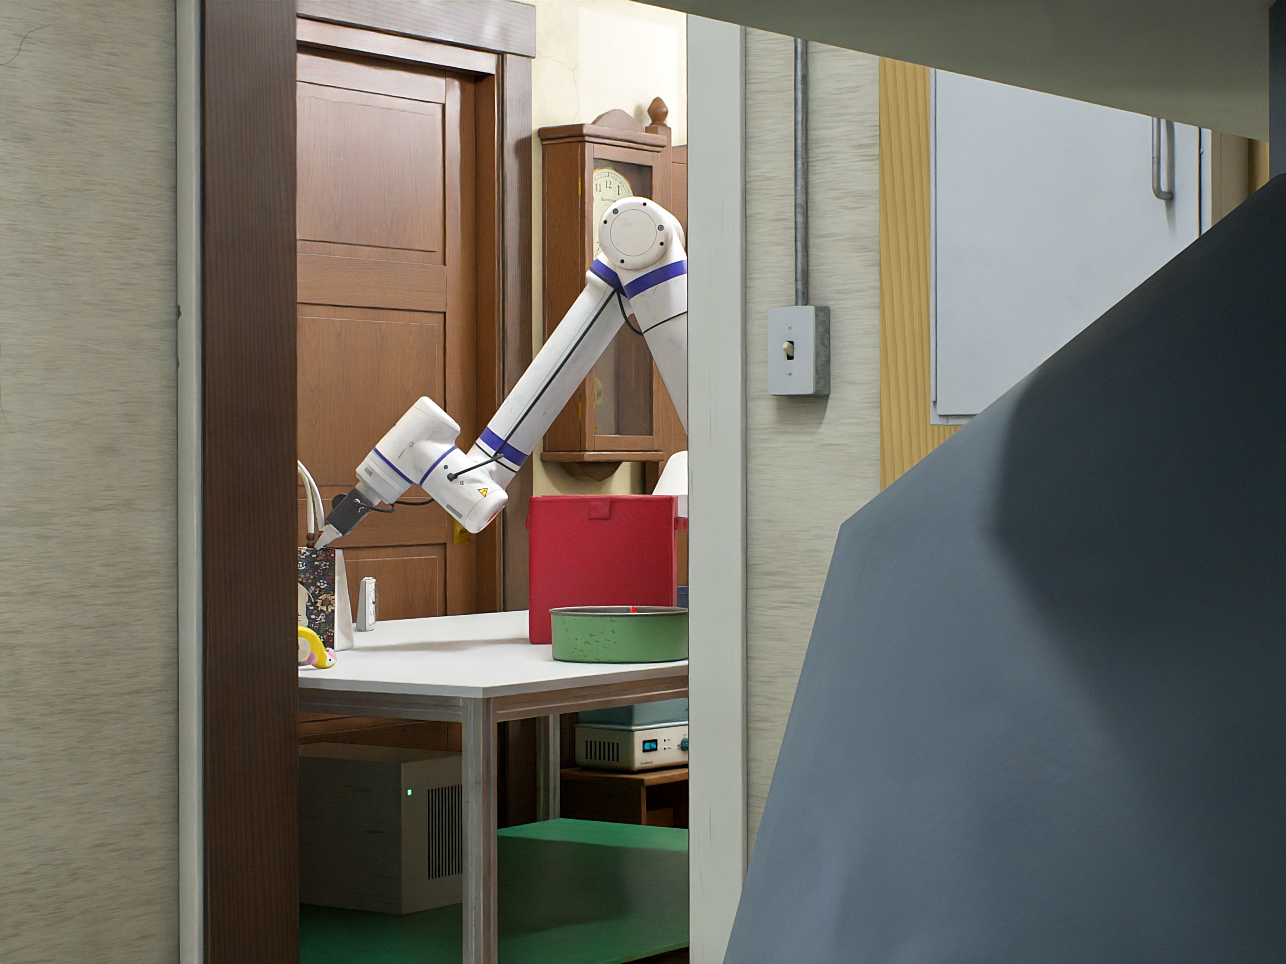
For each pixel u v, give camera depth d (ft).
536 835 20.878
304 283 20.556
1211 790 0.810
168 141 14.175
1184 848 0.811
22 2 13.395
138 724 14.011
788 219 12.129
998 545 0.901
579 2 22.917
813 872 0.955
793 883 0.973
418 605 21.610
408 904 17.286
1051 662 0.864
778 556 12.169
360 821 17.421
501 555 22.104
